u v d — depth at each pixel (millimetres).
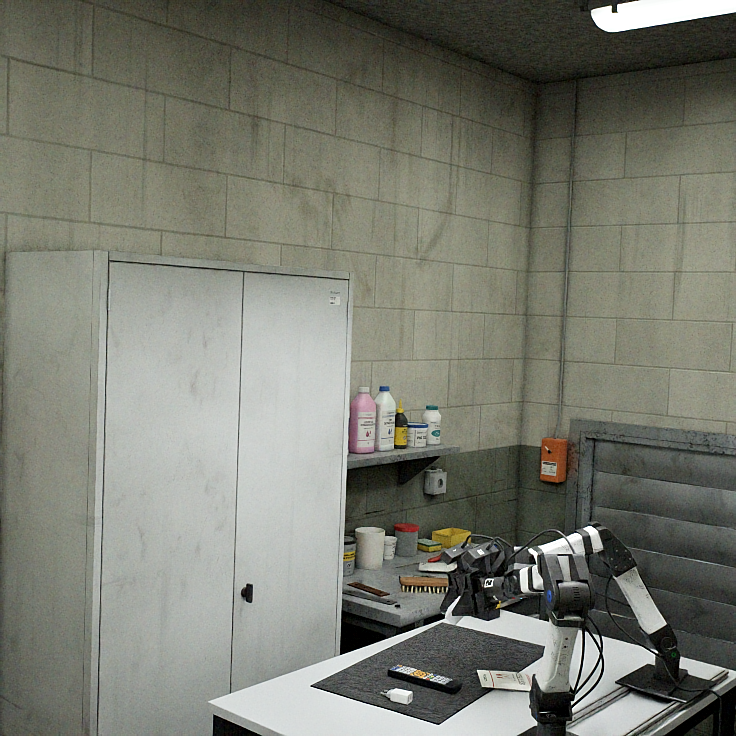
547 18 3527
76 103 2711
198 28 3015
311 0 3377
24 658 2551
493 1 3362
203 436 2585
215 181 3105
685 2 3081
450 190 4059
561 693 2145
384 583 3428
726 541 4080
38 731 2514
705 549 4137
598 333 4345
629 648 2969
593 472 4471
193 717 2621
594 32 3674
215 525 2637
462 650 2880
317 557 2954
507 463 4530
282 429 2807
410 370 3931
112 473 2375
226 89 3115
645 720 2380
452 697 2520
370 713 2409
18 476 2556
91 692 2369
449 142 4033
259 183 3248
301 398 2858
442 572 3586
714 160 4003
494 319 4371
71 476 2402
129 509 2420
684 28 3582
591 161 4353
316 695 2510
